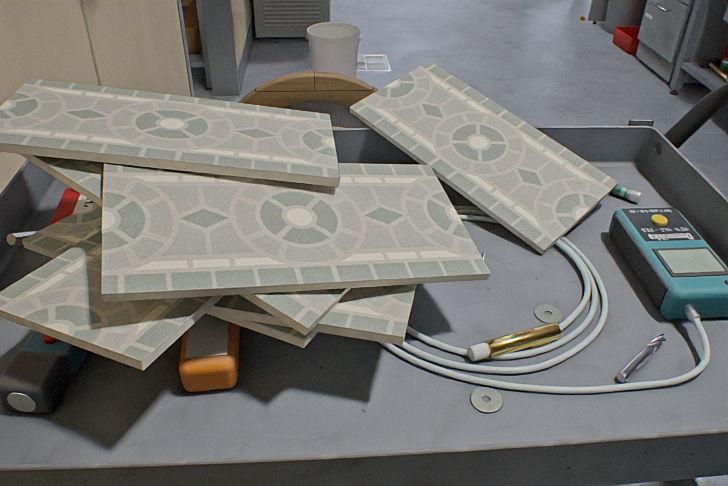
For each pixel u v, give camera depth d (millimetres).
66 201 680
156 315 431
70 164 494
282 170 514
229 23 2751
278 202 506
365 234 503
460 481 401
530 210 662
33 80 580
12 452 431
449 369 507
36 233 558
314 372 501
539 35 3839
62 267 478
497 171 697
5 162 737
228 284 428
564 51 3600
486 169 698
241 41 3100
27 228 655
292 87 1594
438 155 709
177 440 444
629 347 530
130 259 423
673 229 616
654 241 599
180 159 497
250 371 500
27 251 624
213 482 381
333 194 531
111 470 366
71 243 546
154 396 477
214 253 447
